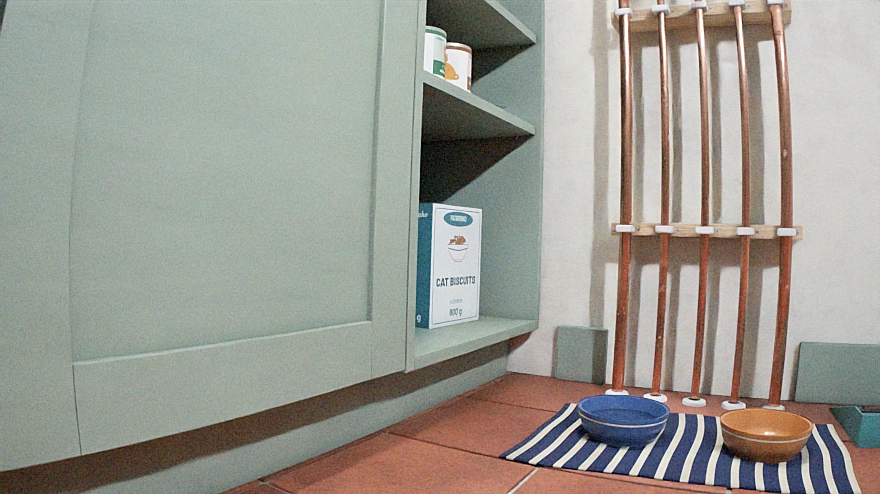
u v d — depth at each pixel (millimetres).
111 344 378
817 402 854
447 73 952
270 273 523
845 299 852
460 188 1191
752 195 942
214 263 465
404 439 740
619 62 1067
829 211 871
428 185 1230
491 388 1027
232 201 481
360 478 602
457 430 785
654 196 1033
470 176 1180
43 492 360
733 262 957
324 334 579
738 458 640
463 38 1099
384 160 662
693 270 994
